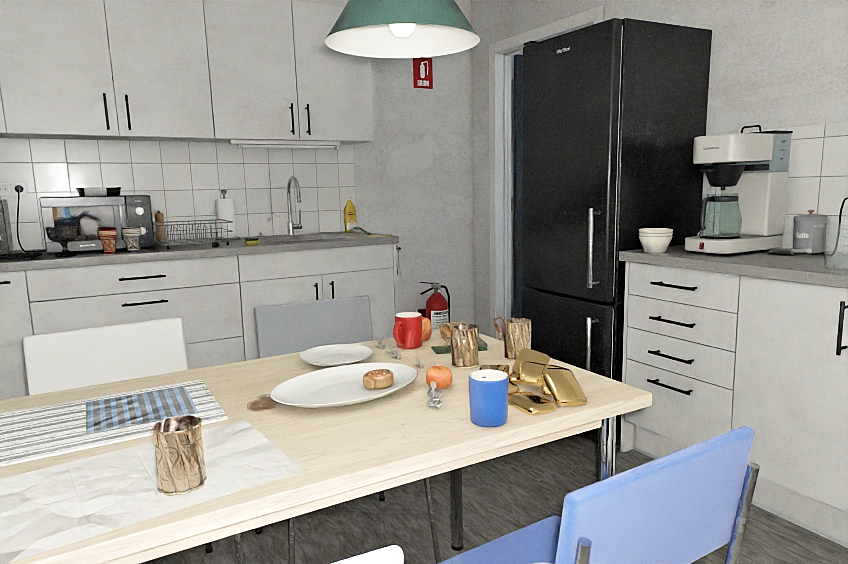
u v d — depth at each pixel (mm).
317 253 3451
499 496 2450
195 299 3161
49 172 3275
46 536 890
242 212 3784
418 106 4288
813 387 2065
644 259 2553
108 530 899
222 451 1149
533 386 1468
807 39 2497
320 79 3587
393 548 698
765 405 2214
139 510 950
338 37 1461
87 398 1462
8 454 1158
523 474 2628
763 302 2179
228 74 3336
